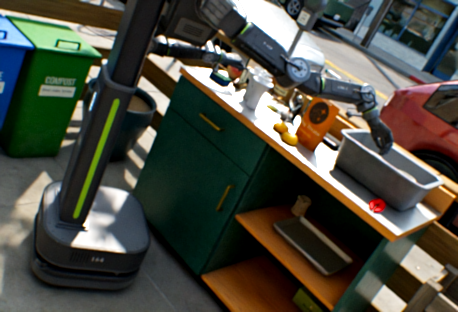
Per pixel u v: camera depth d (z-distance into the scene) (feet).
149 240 6.546
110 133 5.531
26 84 7.563
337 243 7.317
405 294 7.150
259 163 6.434
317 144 6.321
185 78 7.183
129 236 6.431
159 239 8.015
